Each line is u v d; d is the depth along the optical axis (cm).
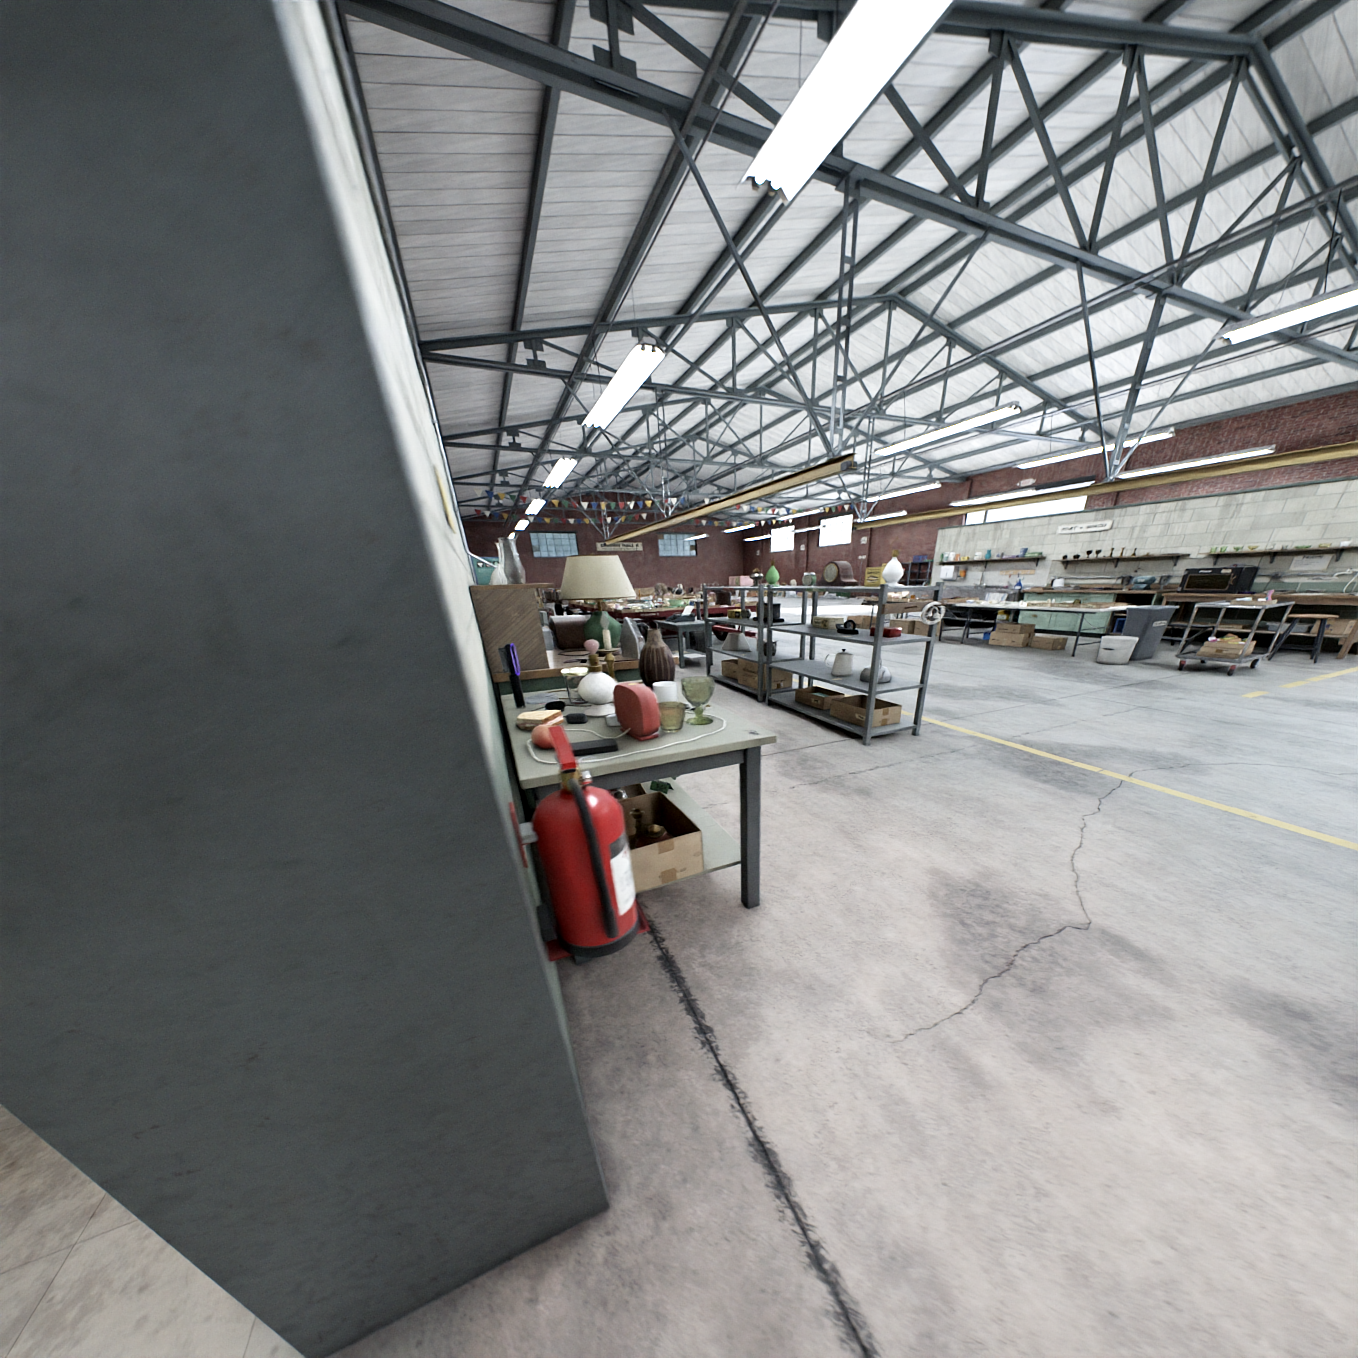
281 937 41.0
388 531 33.5
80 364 25.5
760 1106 93.4
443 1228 64.0
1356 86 465.4
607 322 665.5
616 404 559.5
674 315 694.1
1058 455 877.9
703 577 2889.1
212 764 34.5
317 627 34.0
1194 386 943.0
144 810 33.9
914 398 1155.1
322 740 36.7
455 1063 54.1
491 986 52.1
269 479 30.1
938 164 373.5
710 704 154.7
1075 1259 71.5
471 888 46.6
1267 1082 95.0
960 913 144.5
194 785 34.5
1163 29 397.4
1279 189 567.1
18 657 28.6
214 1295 70.4
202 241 25.6
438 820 42.8
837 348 394.5
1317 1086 94.0
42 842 32.3
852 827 195.6
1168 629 636.7
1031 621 774.1
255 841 37.5
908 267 757.1
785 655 408.8
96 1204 81.4
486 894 47.6
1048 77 437.1
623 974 125.8
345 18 256.9
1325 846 172.9
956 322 868.0
